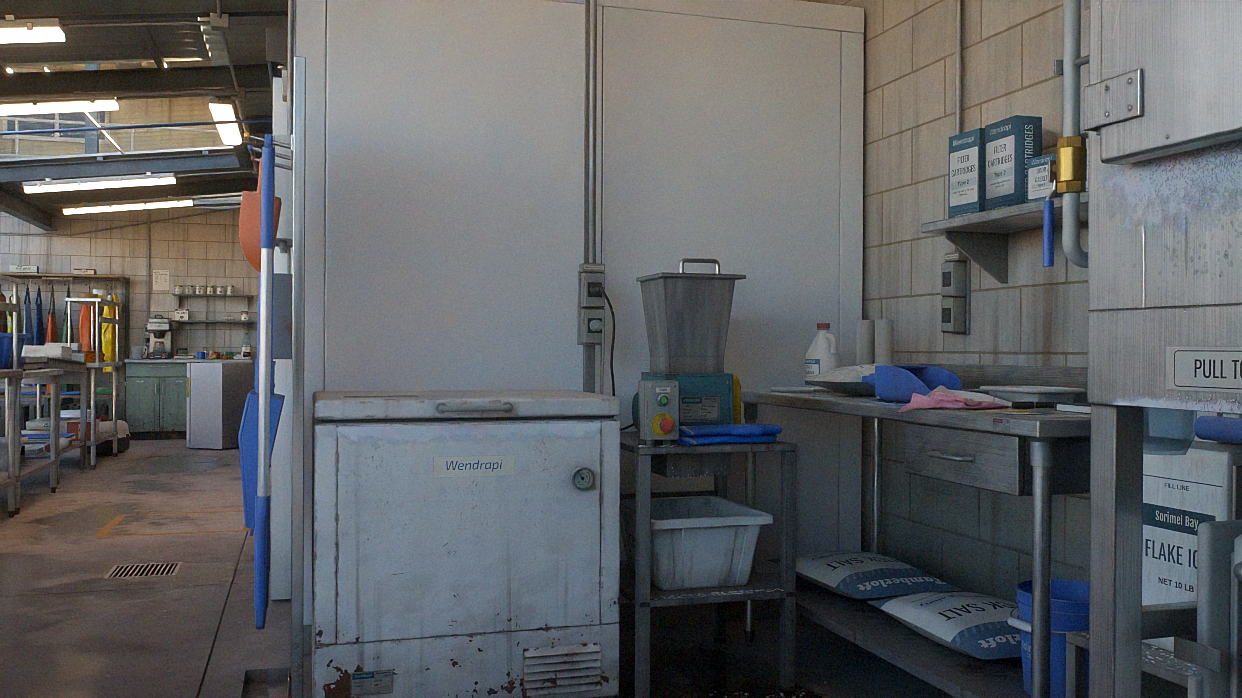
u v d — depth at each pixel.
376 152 3.548
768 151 3.976
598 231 3.780
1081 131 1.620
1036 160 2.902
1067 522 3.024
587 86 3.569
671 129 3.860
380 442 2.795
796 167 4.010
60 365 7.671
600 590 2.980
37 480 7.940
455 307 3.629
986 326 3.388
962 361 3.511
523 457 2.909
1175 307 1.332
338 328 3.514
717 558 3.169
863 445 4.129
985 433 2.374
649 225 3.837
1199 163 1.294
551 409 2.928
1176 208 1.329
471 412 2.862
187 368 10.448
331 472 2.758
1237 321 1.241
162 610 4.057
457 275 3.631
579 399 2.954
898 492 3.885
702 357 3.266
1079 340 2.980
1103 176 1.452
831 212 4.055
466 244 3.639
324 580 2.753
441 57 3.612
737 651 3.552
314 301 3.492
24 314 11.569
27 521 6.087
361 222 3.535
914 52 3.794
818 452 4.042
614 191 3.797
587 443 2.963
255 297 12.281
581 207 3.761
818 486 4.043
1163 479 1.984
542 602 2.926
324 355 3.508
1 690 3.101
